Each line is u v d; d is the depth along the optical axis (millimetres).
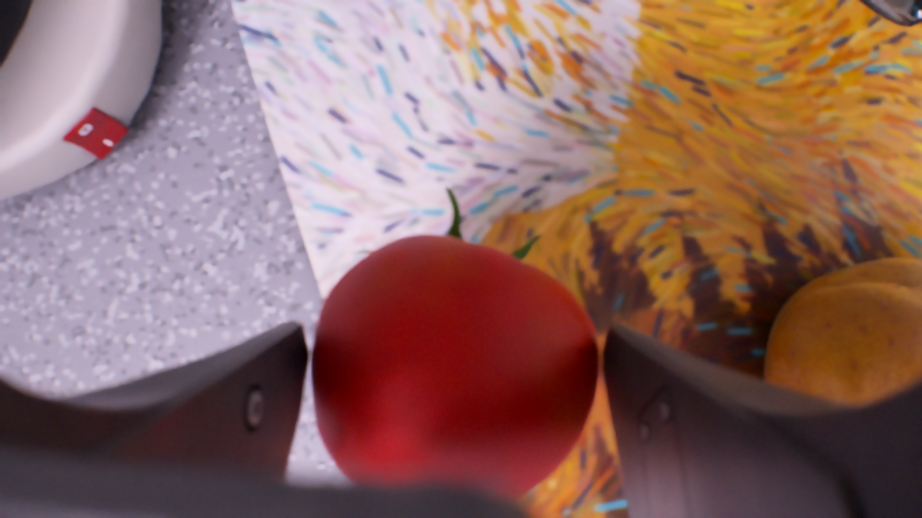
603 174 228
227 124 235
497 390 127
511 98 230
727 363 223
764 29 230
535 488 221
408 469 130
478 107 230
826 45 229
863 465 58
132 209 233
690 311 224
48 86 196
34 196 234
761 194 226
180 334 230
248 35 234
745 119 228
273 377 125
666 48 230
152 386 90
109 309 231
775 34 230
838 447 62
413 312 131
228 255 231
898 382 160
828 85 228
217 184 233
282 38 233
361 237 228
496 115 230
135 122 235
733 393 90
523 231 227
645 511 121
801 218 225
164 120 235
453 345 128
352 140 230
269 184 233
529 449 131
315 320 229
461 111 230
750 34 230
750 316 223
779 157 227
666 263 225
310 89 232
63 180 235
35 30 197
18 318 231
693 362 109
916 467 50
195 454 90
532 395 130
